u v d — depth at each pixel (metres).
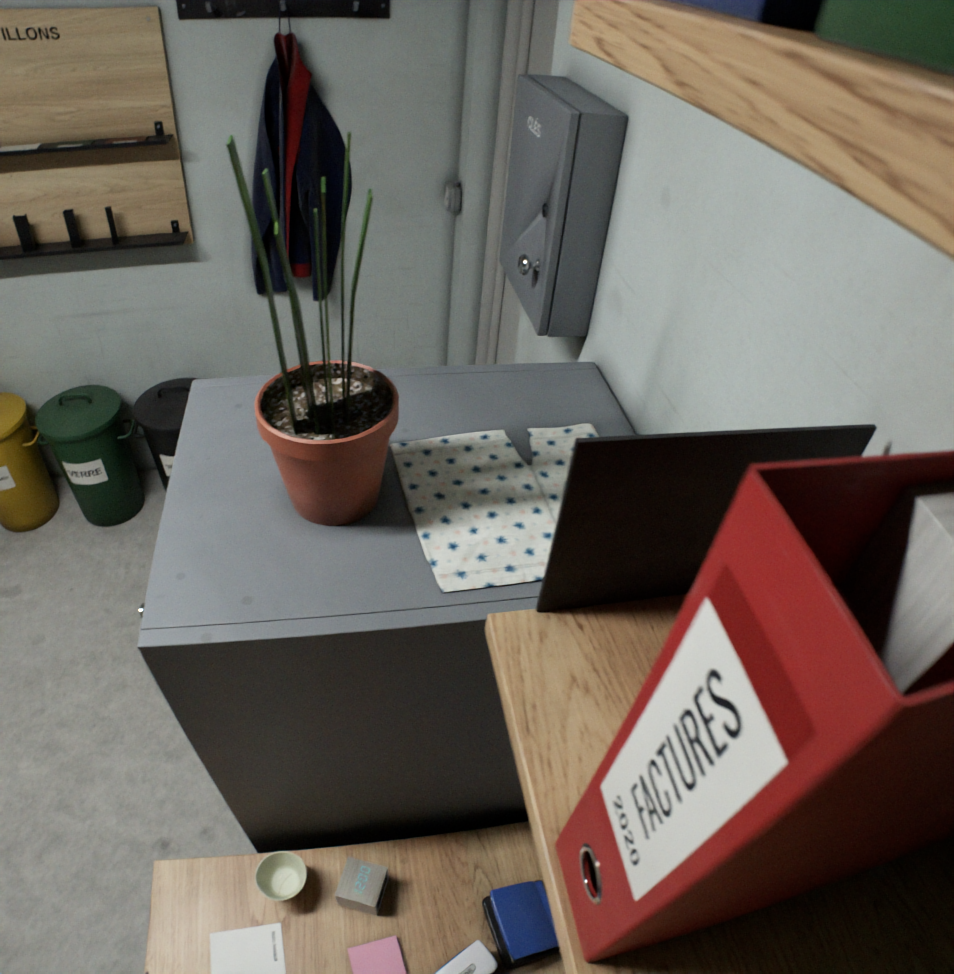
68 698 1.903
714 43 0.154
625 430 0.921
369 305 2.372
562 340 1.215
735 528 0.184
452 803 1.025
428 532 0.751
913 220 0.103
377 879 0.920
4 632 2.049
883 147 0.107
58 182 1.836
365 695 0.737
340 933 0.907
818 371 0.541
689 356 0.764
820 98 0.121
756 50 0.138
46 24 1.550
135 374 2.378
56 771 1.726
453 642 0.690
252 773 0.839
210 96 1.784
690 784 0.215
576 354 1.148
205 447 0.836
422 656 0.699
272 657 0.657
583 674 0.488
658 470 0.439
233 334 2.349
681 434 0.423
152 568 0.684
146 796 1.710
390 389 0.716
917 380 0.432
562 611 0.531
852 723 0.137
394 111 1.918
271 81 1.747
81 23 1.566
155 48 1.647
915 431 0.438
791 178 0.542
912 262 0.423
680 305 0.773
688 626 0.215
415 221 2.183
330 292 2.309
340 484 0.696
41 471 2.344
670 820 0.231
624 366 0.953
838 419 0.521
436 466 0.834
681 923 0.297
